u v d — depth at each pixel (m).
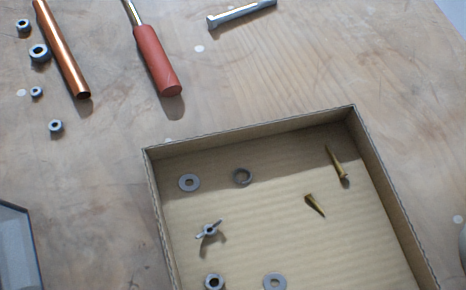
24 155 0.361
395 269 0.320
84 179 0.352
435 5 0.441
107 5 0.435
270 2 0.428
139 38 0.393
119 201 0.345
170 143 0.330
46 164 0.358
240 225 0.334
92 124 0.375
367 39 0.419
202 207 0.339
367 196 0.345
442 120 0.381
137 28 0.396
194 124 0.376
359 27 0.426
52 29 0.400
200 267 0.319
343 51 0.412
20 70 0.399
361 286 0.314
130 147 0.365
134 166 0.358
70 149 0.364
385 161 0.362
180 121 0.377
